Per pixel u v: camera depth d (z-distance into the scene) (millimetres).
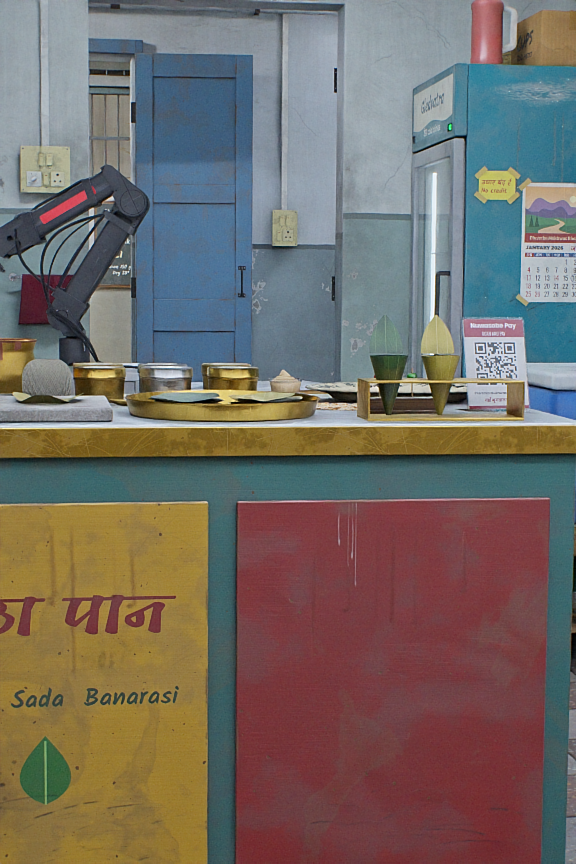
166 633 2118
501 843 2220
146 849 2145
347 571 2146
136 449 2081
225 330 6611
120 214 2983
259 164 6673
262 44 6623
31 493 2080
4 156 5176
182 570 2112
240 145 6534
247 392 2399
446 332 2235
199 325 6605
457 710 2190
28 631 2090
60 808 2121
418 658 2174
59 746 2112
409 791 2192
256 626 2135
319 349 6794
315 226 6736
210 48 6593
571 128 4793
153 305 6589
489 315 4815
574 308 4853
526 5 5380
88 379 2453
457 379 2219
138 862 2145
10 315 5232
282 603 2137
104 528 2091
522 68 4751
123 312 10539
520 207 4795
